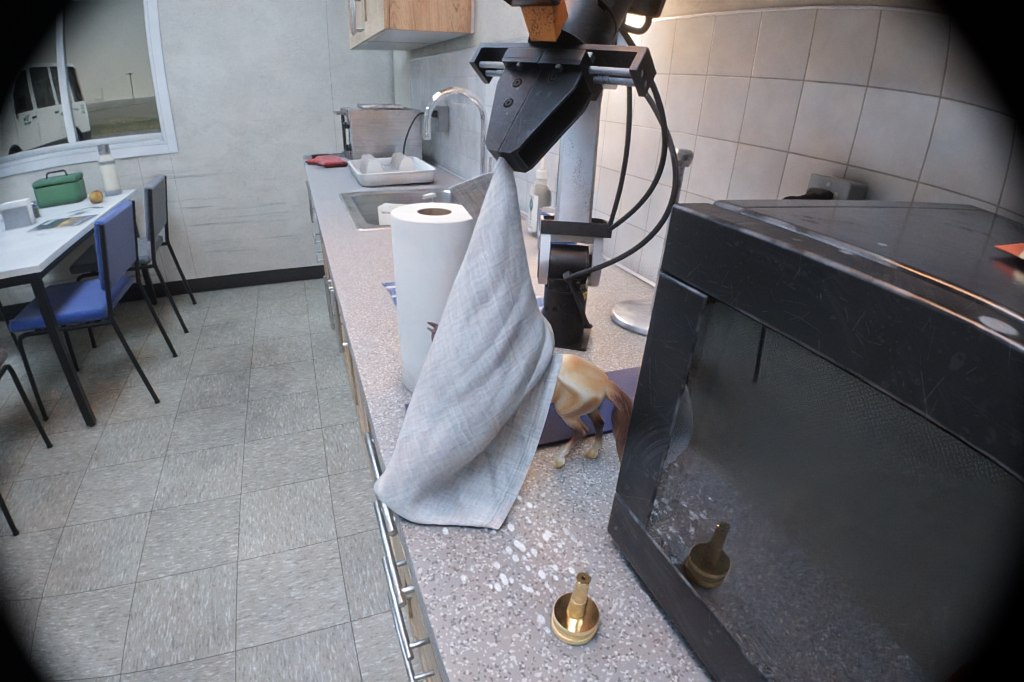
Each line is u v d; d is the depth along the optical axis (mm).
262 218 3179
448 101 2089
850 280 195
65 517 1489
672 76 863
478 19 1657
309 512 1612
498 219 361
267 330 2765
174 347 2551
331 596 1344
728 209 289
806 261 214
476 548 426
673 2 827
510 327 393
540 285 998
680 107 861
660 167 572
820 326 212
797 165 668
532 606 378
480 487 472
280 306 3063
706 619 315
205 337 2664
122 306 2999
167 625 1213
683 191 895
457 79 1940
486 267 369
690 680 327
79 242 1994
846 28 553
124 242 1977
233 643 1193
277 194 3146
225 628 1228
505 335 392
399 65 2877
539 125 331
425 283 549
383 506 607
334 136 3112
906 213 320
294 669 1151
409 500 435
